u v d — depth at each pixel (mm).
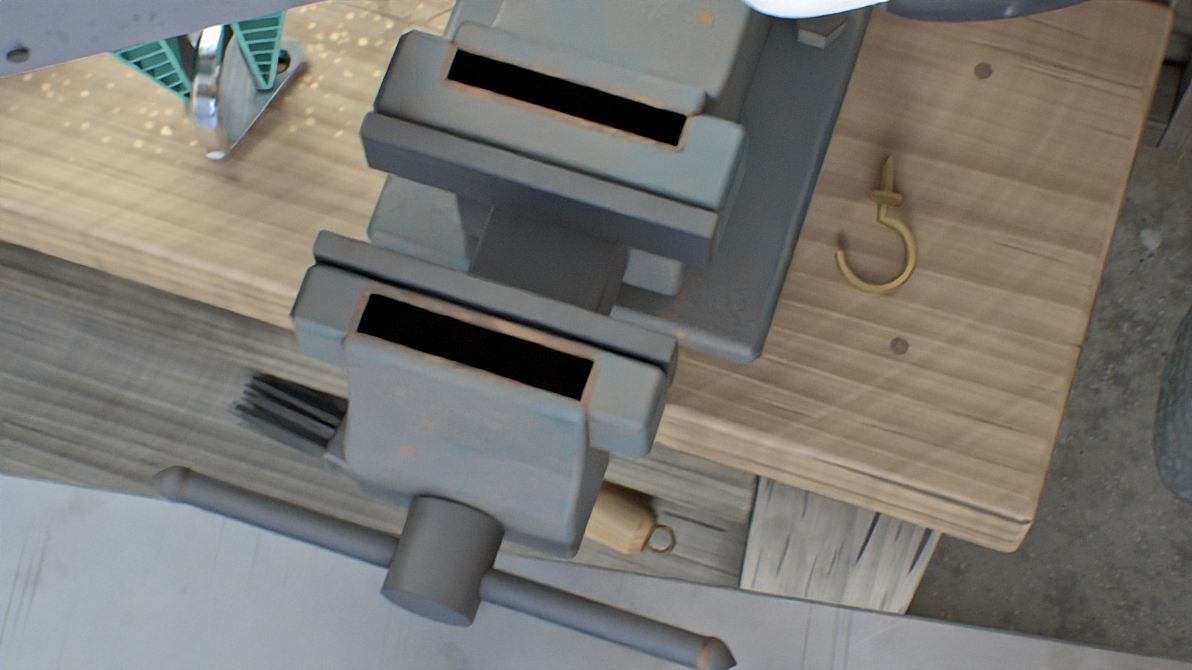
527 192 640
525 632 771
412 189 752
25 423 1396
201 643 771
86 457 1389
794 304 751
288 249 761
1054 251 756
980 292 752
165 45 715
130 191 768
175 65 733
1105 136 769
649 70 689
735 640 768
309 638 771
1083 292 751
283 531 677
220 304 788
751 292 738
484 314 625
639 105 643
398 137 640
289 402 1371
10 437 1394
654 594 774
